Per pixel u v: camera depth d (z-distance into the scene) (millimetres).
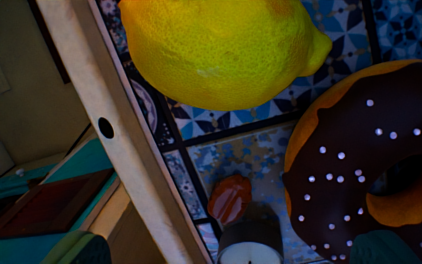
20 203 601
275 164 146
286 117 137
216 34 76
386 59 119
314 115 107
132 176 142
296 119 136
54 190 626
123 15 88
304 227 115
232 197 146
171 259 161
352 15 114
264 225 160
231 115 139
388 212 121
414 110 87
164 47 78
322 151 99
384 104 91
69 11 115
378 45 118
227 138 144
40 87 1112
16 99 1150
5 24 1027
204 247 180
